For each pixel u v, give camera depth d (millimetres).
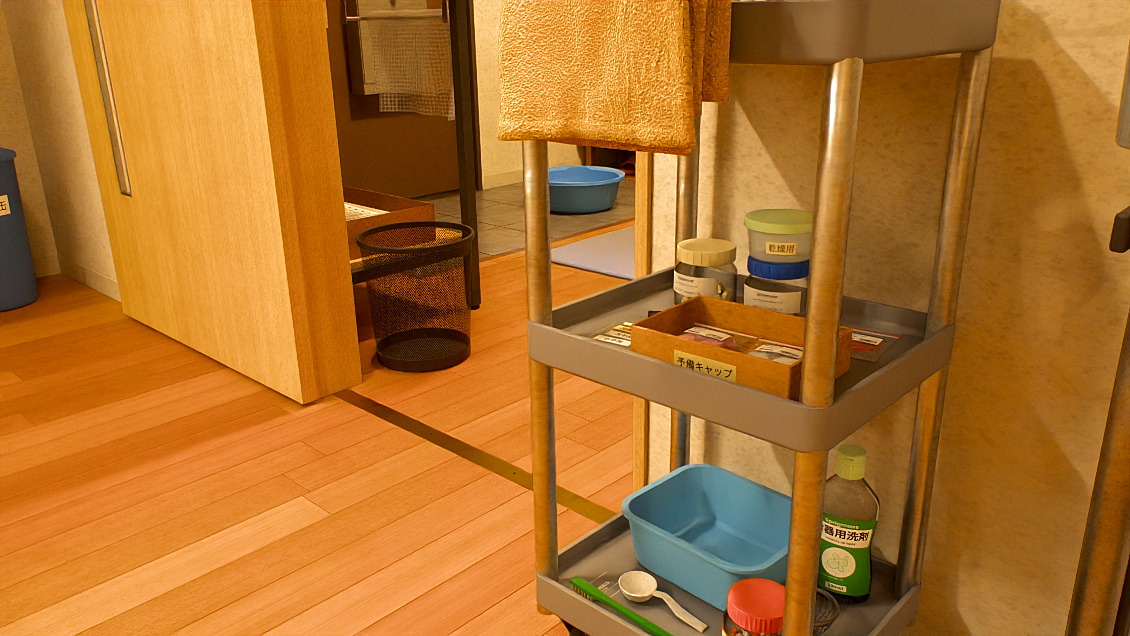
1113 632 782
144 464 1571
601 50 618
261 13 1545
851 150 604
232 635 1132
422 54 3555
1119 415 699
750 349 832
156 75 1854
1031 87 776
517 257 2861
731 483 1054
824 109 601
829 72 592
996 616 922
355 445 1624
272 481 1504
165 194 1976
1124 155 741
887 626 875
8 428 1721
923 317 864
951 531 932
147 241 2115
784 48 605
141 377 1953
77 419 1753
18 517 1413
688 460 1113
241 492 1471
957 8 678
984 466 890
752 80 959
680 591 957
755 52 620
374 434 1666
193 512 1415
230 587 1227
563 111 642
